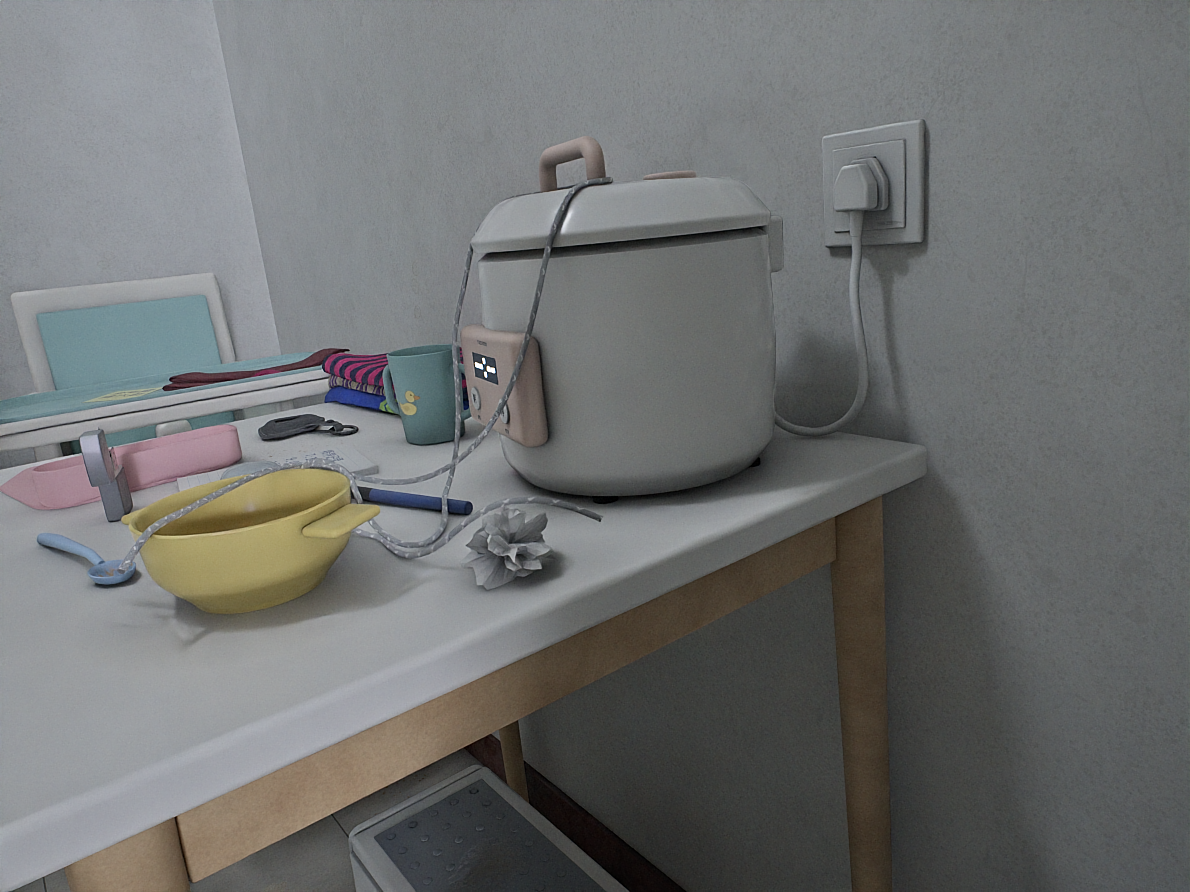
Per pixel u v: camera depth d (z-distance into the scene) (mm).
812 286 693
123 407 987
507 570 448
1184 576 522
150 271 1702
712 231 510
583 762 1203
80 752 326
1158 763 561
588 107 863
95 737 336
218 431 786
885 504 686
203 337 1591
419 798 991
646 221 494
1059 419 560
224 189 1765
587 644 491
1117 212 504
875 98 610
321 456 738
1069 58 505
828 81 637
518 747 1263
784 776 864
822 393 711
